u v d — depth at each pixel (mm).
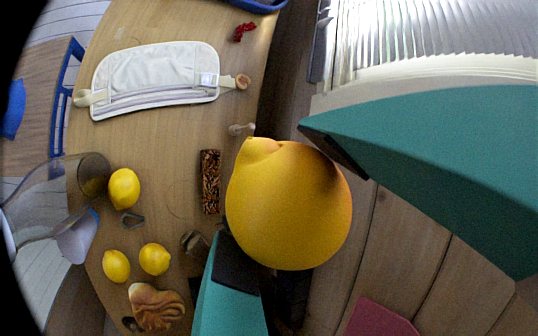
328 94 273
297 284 295
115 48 131
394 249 200
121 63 148
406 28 145
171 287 262
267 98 506
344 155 51
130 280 198
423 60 191
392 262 199
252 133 353
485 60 115
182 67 227
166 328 206
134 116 197
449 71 143
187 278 289
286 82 425
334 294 271
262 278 498
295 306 304
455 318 112
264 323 51
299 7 407
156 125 228
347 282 253
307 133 63
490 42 70
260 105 543
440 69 162
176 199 270
